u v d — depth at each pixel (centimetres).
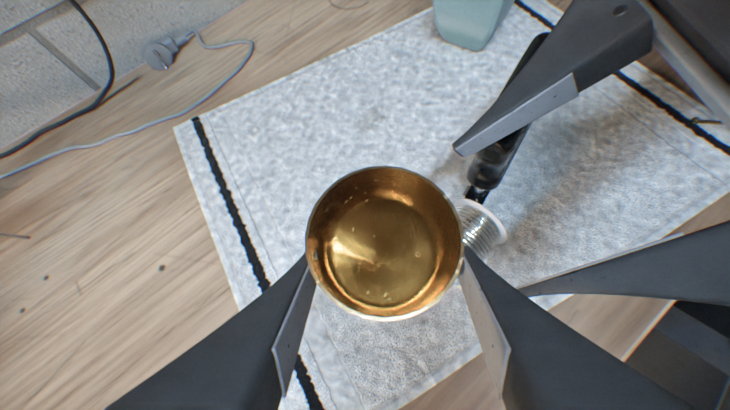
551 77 15.4
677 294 11.3
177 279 34.3
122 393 30.1
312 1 52.1
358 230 19.1
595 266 13.1
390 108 40.3
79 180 41.7
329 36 48.0
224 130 41.9
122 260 36.0
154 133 43.7
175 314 32.7
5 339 33.7
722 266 10.7
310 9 51.3
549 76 15.5
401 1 49.6
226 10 53.4
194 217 37.3
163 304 33.3
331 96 42.3
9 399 31.0
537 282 14.5
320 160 38.2
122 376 30.7
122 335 32.4
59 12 41.0
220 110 43.6
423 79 41.8
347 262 18.6
